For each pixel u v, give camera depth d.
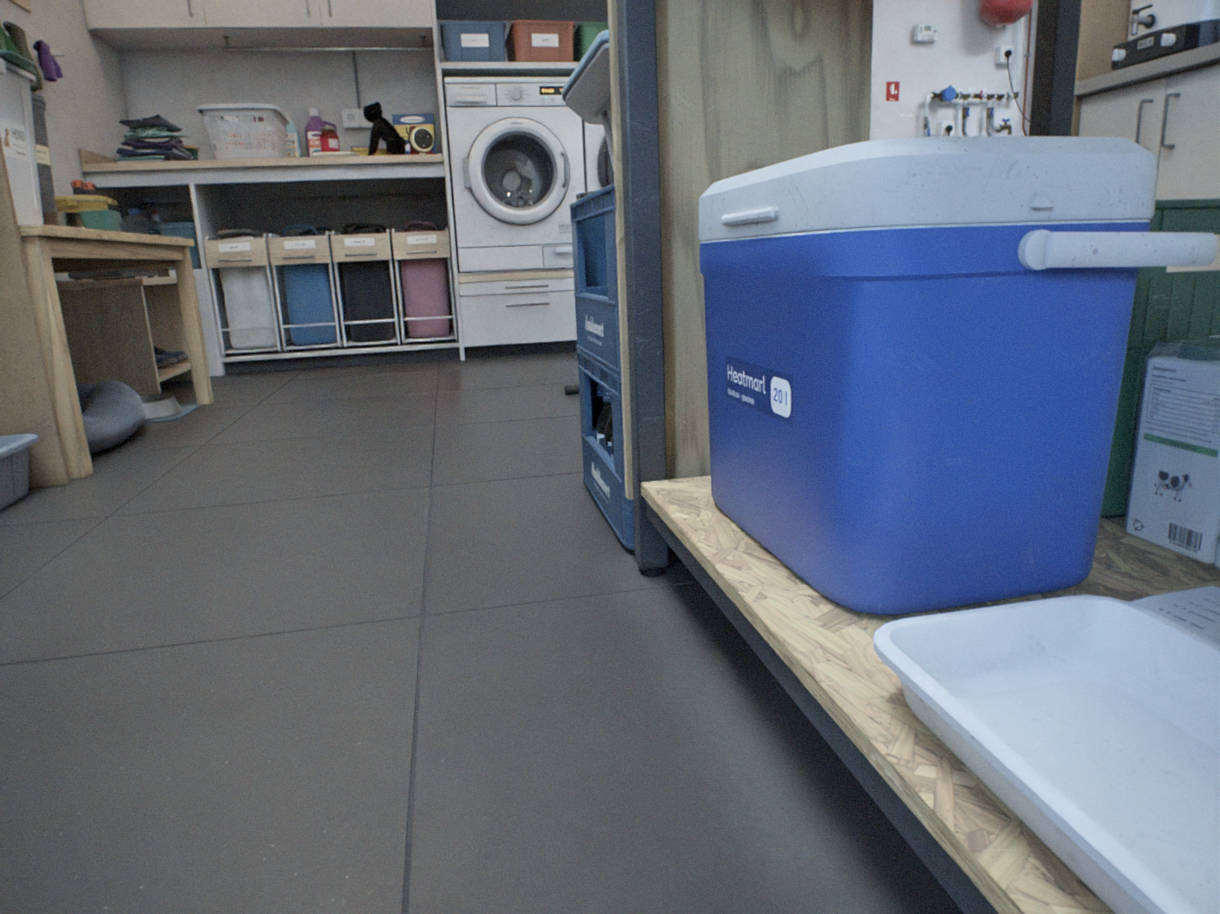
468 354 3.637
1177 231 0.744
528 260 3.564
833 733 0.537
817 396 0.626
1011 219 0.542
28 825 0.624
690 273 1.032
